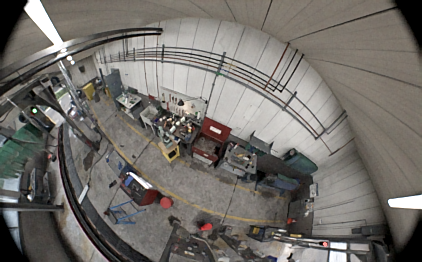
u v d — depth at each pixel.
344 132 0.712
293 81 1.031
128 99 2.720
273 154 2.424
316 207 1.229
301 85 0.986
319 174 1.935
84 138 1.105
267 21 0.378
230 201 2.452
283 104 1.411
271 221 2.014
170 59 1.536
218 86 1.722
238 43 0.999
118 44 1.154
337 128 0.846
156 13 0.426
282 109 1.462
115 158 1.512
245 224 1.962
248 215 2.187
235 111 1.991
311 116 1.200
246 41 0.926
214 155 2.561
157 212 1.708
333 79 0.363
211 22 0.803
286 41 0.581
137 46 1.298
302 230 1.058
